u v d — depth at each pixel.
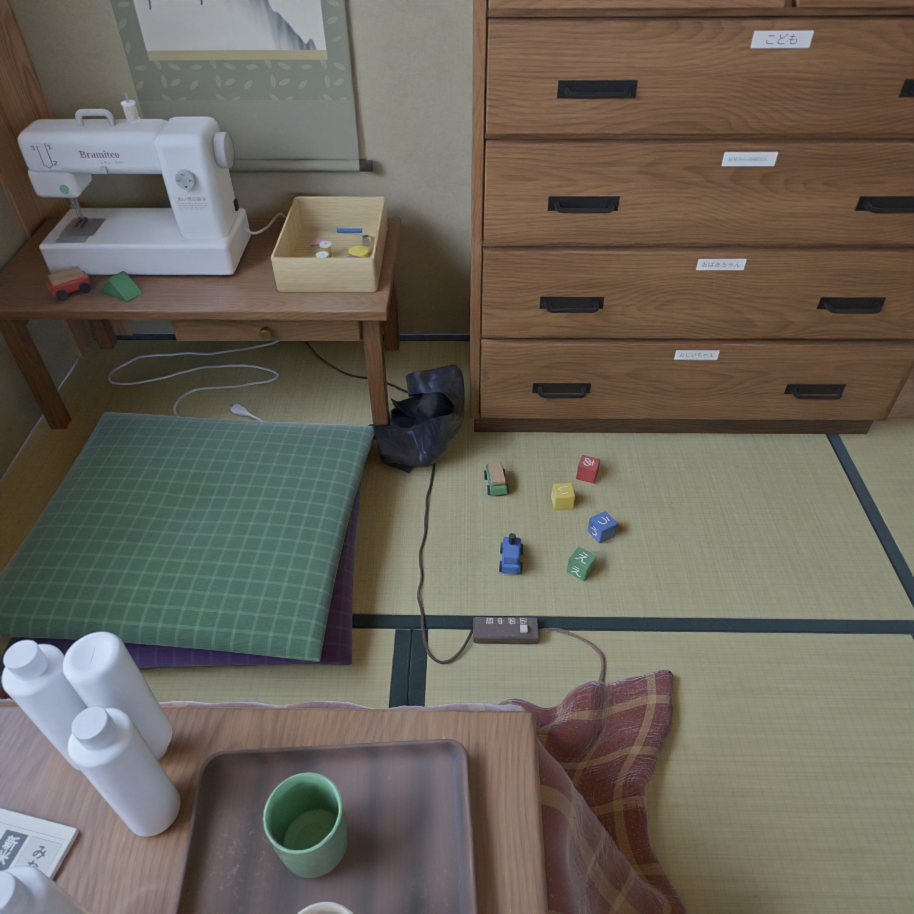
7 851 0.678
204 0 1.421
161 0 1.421
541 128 1.173
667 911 0.951
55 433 1.686
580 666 1.251
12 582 1.234
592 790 1.079
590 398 1.555
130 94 1.550
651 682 1.204
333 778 0.725
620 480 1.564
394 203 1.706
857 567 1.395
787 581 1.373
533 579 1.382
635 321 1.420
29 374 1.584
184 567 1.241
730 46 1.087
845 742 1.153
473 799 0.715
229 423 1.517
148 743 0.701
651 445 1.640
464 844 0.676
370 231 1.642
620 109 1.151
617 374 1.510
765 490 1.540
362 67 1.505
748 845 1.047
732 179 1.225
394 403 1.675
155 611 1.185
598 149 1.195
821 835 1.056
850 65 1.102
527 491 1.543
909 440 1.645
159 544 1.278
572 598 1.351
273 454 1.437
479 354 1.499
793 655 1.263
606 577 1.384
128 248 1.467
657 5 1.052
